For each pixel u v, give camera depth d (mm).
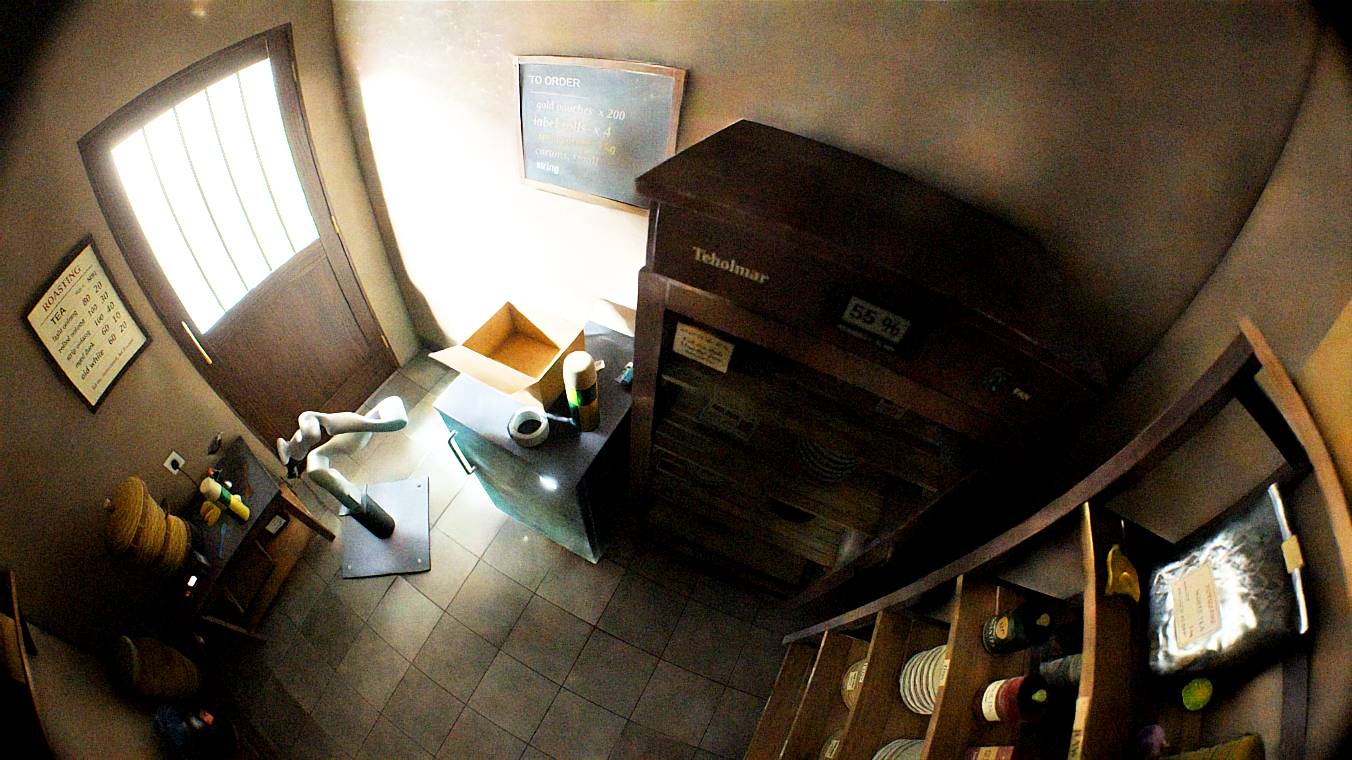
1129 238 574
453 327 2019
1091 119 474
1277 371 144
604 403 1254
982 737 476
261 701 894
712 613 1674
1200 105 279
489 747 1151
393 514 1683
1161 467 561
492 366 1076
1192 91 275
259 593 1131
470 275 1641
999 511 1205
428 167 1279
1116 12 286
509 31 812
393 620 1388
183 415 904
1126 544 396
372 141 1274
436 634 1404
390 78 1016
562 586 1658
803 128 792
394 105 1105
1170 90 313
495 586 1599
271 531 1279
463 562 1635
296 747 836
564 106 930
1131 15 268
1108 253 627
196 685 678
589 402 1085
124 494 513
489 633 1464
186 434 929
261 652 1048
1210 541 248
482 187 1262
